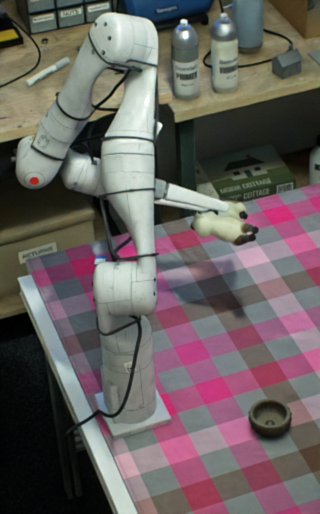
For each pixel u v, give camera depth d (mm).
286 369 2365
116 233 3680
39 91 2945
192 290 2559
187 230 2718
